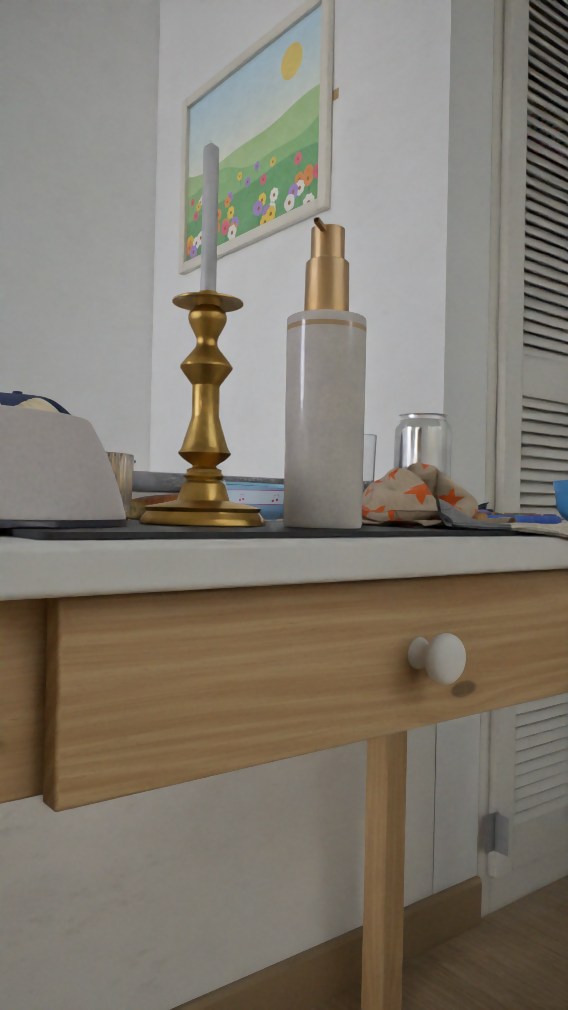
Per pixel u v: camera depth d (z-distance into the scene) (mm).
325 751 1170
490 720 1416
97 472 434
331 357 500
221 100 1918
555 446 1506
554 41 1497
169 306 2126
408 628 494
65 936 918
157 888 994
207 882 1041
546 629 589
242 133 1839
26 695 359
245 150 1827
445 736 1342
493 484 1418
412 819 1291
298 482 506
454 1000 1169
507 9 1418
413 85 1402
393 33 1447
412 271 1395
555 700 1520
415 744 1294
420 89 1388
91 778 361
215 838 1049
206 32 1998
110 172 2118
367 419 1482
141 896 980
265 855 1102
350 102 1540
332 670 454
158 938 996
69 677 354
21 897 885
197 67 2031
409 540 460
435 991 1190
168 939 1005
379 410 1456
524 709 1454
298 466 506
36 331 1995
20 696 357
